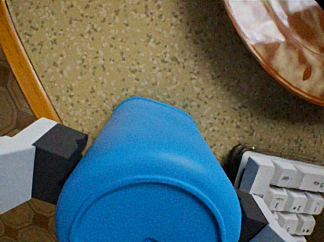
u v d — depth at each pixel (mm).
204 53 123
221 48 123
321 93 115
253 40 105
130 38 120
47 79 125
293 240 52
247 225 56
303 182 123
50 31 116
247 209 58
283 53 108
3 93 969
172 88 129
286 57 109
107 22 116
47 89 126
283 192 127
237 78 128
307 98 115
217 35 120
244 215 56
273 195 124
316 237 173
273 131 140
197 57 124
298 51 109
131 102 107
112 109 132
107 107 131
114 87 128
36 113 130
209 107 133
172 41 121
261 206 63
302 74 112
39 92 126
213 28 119
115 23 117
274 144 143
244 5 100
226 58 125
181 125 72
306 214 138
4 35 114
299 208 128
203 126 137
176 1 114
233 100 133
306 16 109
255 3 100
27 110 1001
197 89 130
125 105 102
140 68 125
